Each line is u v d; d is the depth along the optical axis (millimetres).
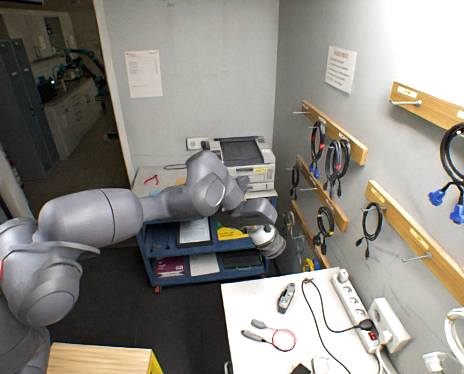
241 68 1749
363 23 805
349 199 1023
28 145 3213
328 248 1237
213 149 1706
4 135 3092
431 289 624
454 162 543
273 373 772
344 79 963
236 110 1897
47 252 399
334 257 1179
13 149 3205
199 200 646
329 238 1221
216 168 712
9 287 361
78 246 418
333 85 1051
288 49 1510
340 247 1118
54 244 395
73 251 427
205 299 1996
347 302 938
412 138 666
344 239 1081
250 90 1835
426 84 597
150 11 1492
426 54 584
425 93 580
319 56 1145
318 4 1081
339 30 953
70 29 4743
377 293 861
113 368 821
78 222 421
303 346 843
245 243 1901
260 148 1710
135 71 1657
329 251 1227
